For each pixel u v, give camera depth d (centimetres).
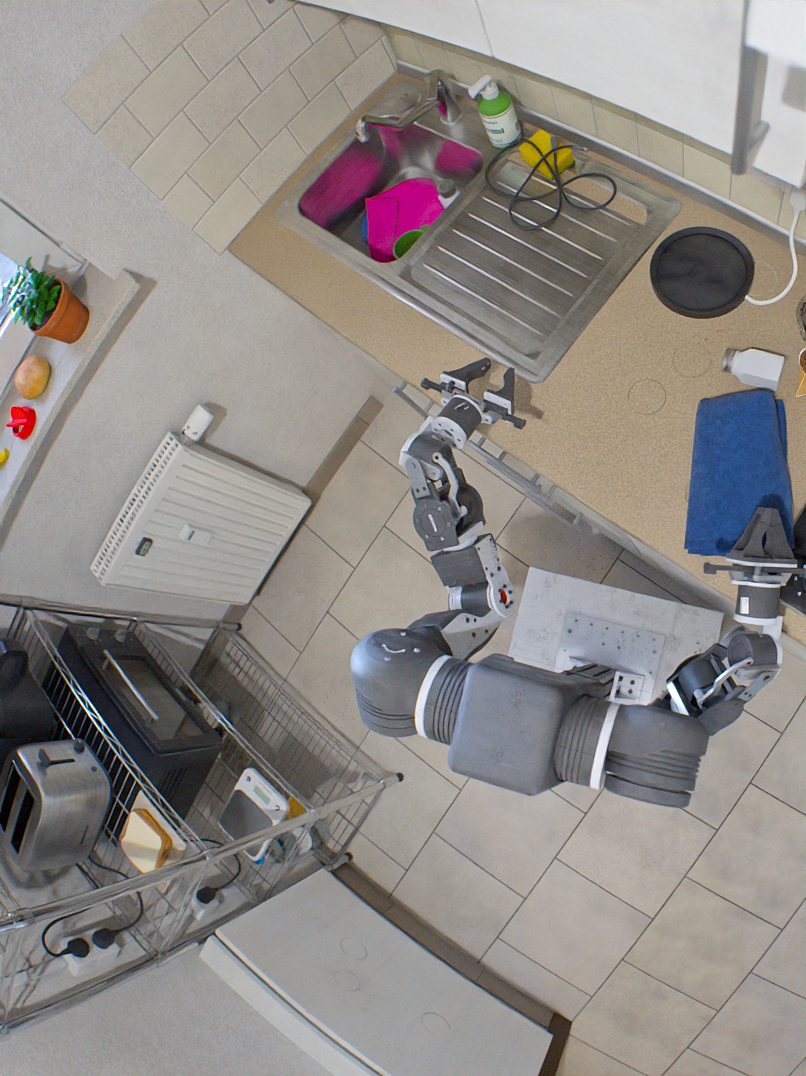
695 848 164.0
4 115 52.6
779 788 168.5
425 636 68.4
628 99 51.1
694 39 40.8
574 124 113.6
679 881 161.2
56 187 69.3
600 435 101.2
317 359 160.1
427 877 160.3
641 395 102.9
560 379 103.8
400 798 166.9
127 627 131.0
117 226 85.6
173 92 80.8
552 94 108.0
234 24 83.0
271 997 86.5
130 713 101.5
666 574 168.2
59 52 55.7
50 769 71.3
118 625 128.9
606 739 60.4
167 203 93.5
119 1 59.8
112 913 78.4
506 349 105.1
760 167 50.1
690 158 104.6
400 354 105.5
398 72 125.7
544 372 103.7
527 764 57.4
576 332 105.6
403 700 61.4
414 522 80.7
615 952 154.9
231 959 88.4
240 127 99.0
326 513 190.4
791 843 164.0
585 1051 144.8
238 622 179.7
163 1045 59.2
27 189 64.0
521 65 54.0
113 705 101.4
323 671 176.9
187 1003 73.2
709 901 159.4
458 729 58.3
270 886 114.8
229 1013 79.0
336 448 187.8
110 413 103.9
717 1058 144.2
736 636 82.0
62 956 57.5
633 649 133.3
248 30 86.4
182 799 112.8
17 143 57.7
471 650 76.5
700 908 158.9
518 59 53.3
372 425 198.3
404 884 159.4
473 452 195.5
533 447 100.7
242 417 144.0
